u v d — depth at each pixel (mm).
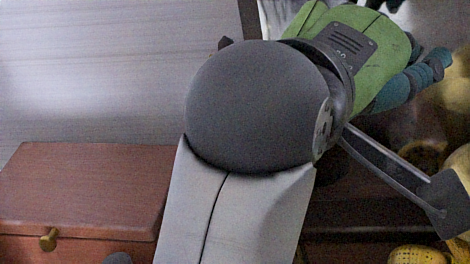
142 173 826
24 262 836
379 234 799
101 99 935
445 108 735
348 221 811
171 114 928
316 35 531
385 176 433
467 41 701
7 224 809
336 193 801
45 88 942
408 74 571
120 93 925
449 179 433
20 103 963
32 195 831
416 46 583
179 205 409
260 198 400
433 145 755
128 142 965
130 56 893
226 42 745
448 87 724
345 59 518
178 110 922
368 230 799
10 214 814
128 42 883
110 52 895
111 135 964
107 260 693
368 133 761
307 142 408
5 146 1007
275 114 398
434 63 594
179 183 414
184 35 863
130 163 842
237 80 402
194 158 419
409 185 447
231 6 832
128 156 852
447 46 706
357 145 461
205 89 410
